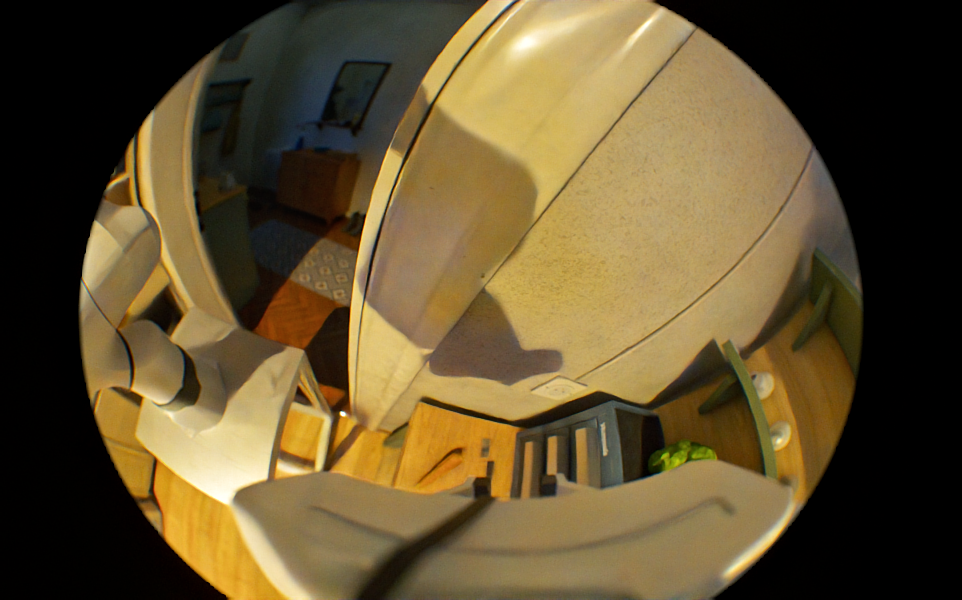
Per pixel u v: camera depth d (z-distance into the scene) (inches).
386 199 6.49
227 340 11.34
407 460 14.84
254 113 32.13
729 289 6.76
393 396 19.28
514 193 5.59
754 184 2.51
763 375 5.61
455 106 4.04
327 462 32.18
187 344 8.32
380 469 32.66
